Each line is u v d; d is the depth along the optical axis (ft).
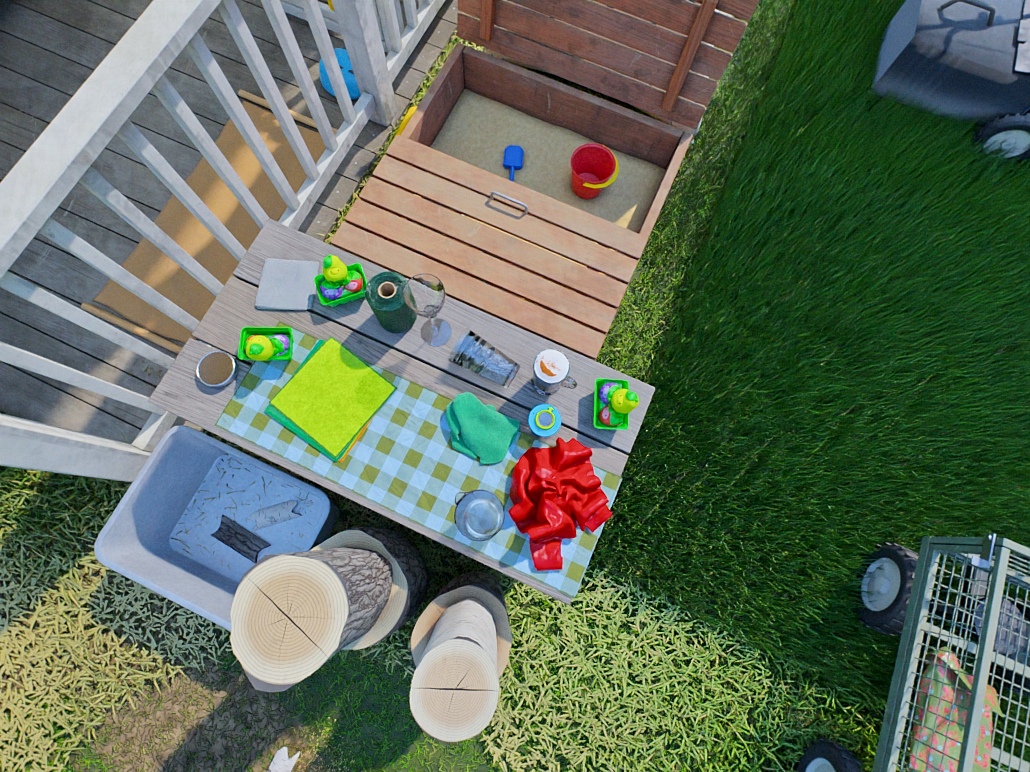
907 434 5.848
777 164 6.671
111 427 5.771
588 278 5.502
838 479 5.670
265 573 2.984
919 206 6.468
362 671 5.311
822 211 6.476
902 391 5.953
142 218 4.125
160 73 3.660
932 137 6.761
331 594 2.957
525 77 6.255
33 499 5.558
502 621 4.166
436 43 7.260
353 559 3.433
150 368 5.958
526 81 6.303
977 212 6.598
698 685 5.360
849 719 5.167
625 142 6.497
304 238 4.410
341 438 3.955
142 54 3.576
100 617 5.375
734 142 7.093
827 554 5.480
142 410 5.830
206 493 5.613
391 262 5.489
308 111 6.912
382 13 6.510
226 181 4.851
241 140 6.764
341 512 5.707
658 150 6.387
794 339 5.993
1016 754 5.106
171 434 4.936
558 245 5.592
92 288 6.189
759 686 5.372
